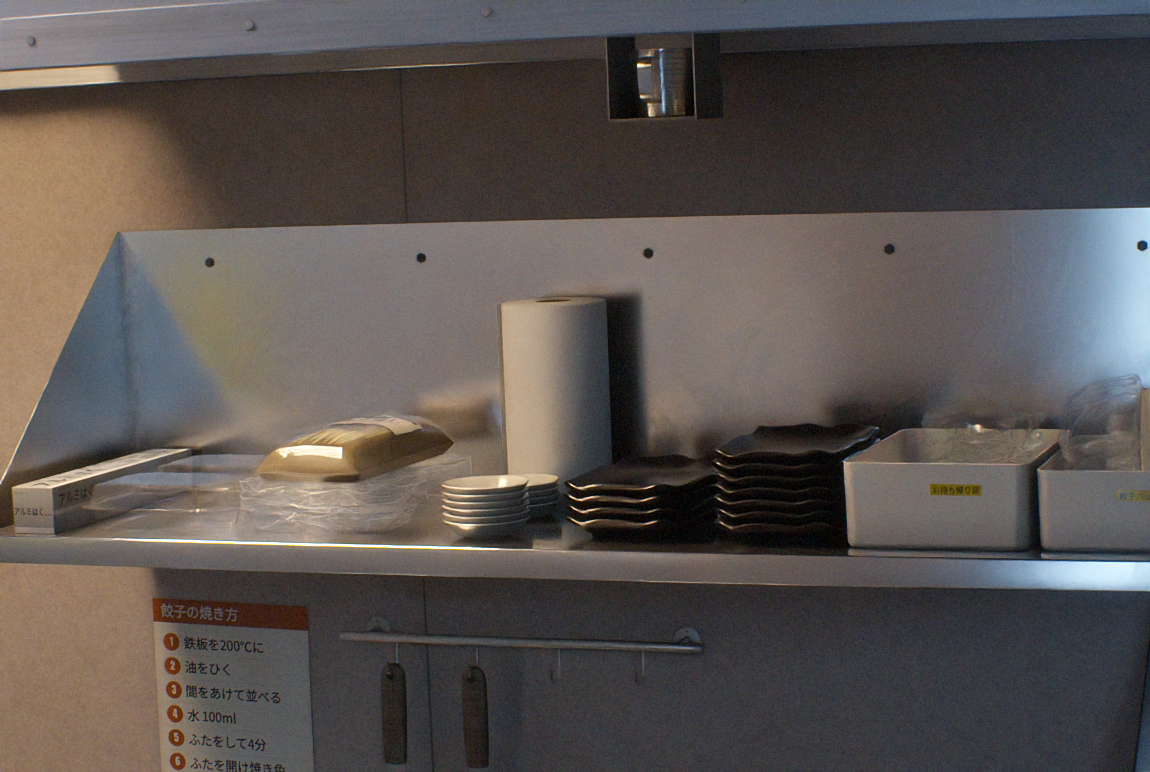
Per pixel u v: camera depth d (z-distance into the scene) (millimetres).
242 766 3148
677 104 2642
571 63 2904
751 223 2853
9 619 3240
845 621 2870
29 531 2824
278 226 3049
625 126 2891
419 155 2978
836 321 2833
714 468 2775
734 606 2912
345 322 3032
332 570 2686
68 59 2185
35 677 3237
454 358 2990
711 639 2926
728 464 2569
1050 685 2800
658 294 2898
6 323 3192
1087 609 2777
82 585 3197
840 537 2603
